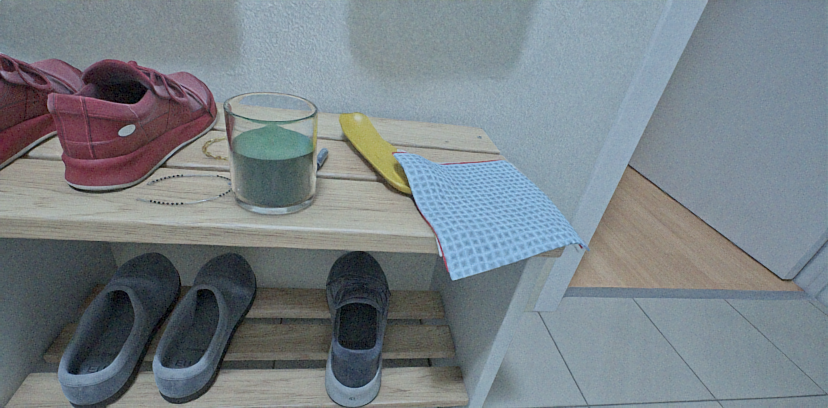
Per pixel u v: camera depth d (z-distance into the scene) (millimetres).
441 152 548
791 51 1247
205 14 543
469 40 606
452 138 601
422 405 568
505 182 483
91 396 469
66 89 447
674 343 943
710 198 1492
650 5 611
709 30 1530
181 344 563
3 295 468
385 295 649
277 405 527
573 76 659
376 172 469
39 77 416
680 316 1030
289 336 623
